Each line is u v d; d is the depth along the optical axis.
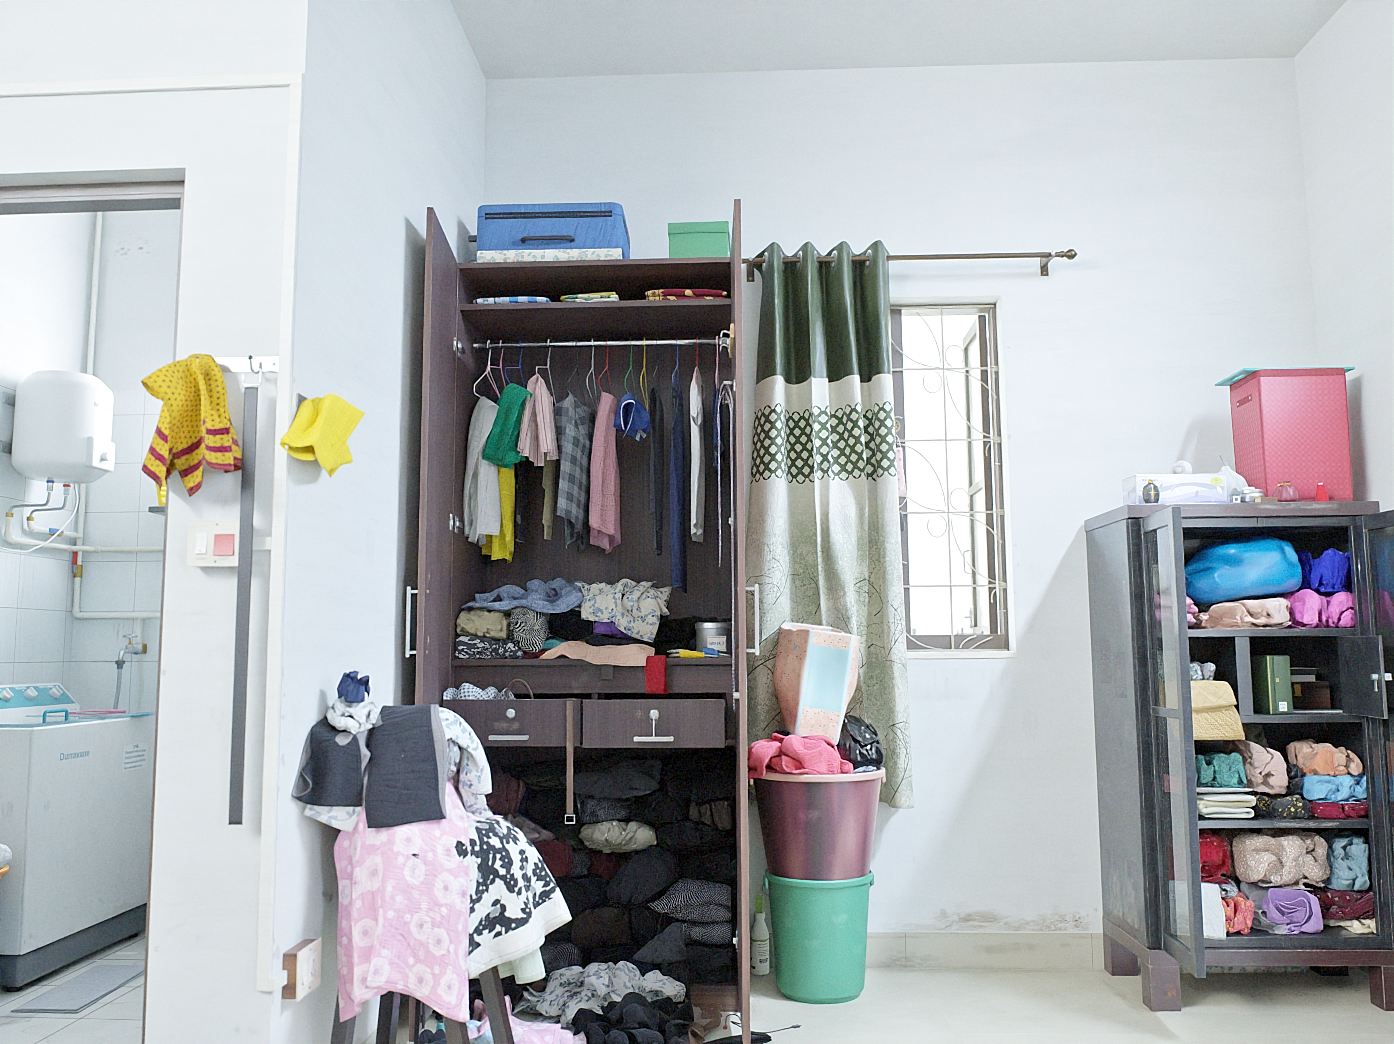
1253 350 3.776
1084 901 3.597
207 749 2.182
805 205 3.910
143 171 2.343
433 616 3.029
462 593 3.464
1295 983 3.383
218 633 2.207
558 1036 2.801
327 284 2.457
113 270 4.590
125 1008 3.207
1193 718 3.270
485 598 3.557
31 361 4.186
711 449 3.808
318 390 2.399
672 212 3.930
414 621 3.081
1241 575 3.359
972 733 3.675
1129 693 3.308
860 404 3.679
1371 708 3.077
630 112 3.981
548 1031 2.804
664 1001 2.945
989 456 3.938
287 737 2.214
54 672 4.293
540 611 3.420
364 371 2.694
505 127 3.997
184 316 2.287
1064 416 3.781
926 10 3.599
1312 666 3.630
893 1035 2.967
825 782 3.231
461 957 2.264
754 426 3.789
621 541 3.786
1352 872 3.268
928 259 3.772
